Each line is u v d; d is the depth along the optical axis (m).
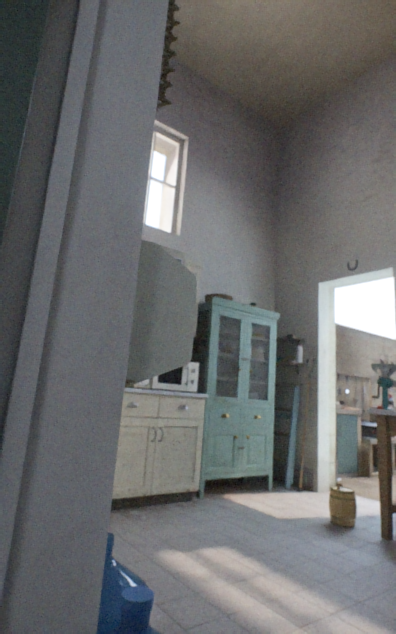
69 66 0.591
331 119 4.802
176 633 1.462
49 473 0.504
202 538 2.453
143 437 3.047
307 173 4.948
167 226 4.464
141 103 0.675
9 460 0.469
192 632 1.473
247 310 4.032
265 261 4.963
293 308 4.701
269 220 5.120
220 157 4.743
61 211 0.550
